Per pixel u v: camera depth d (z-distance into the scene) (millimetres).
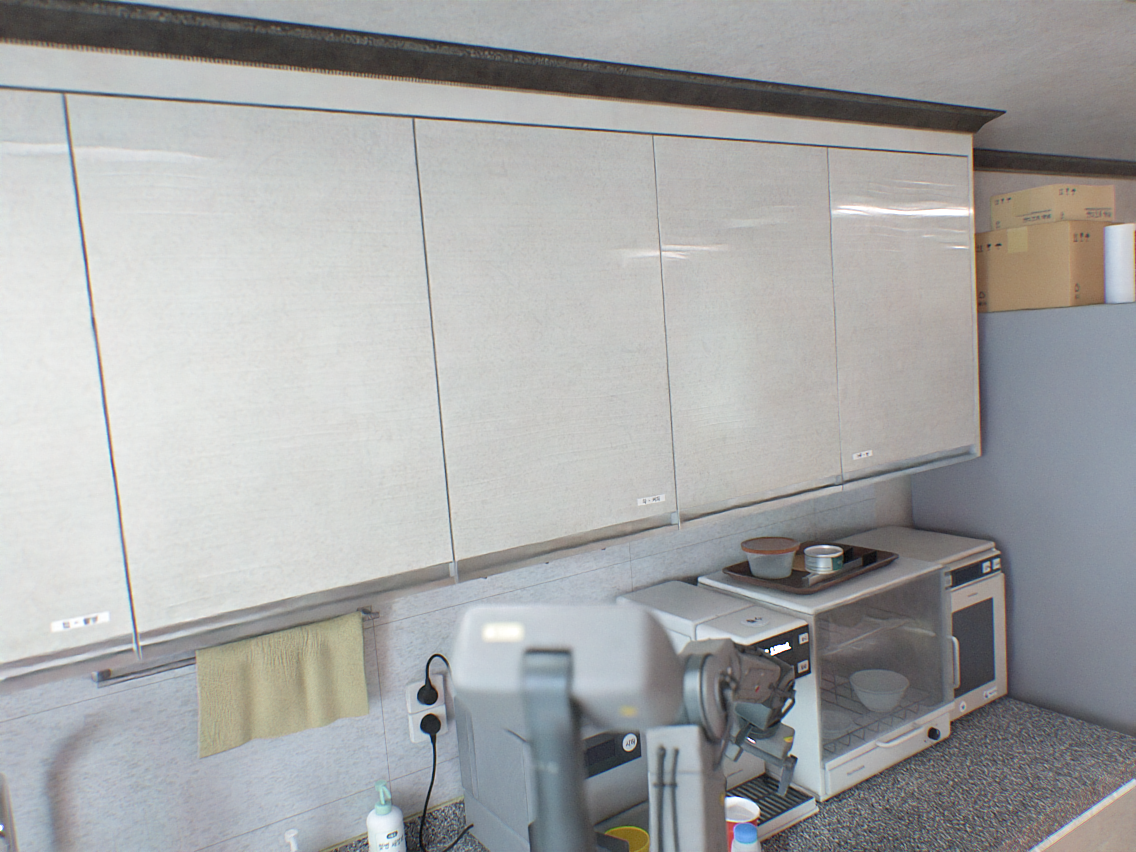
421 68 1291
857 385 1874
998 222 2234
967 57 1565
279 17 1132
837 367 1838
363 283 1272
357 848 1630
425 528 1343
